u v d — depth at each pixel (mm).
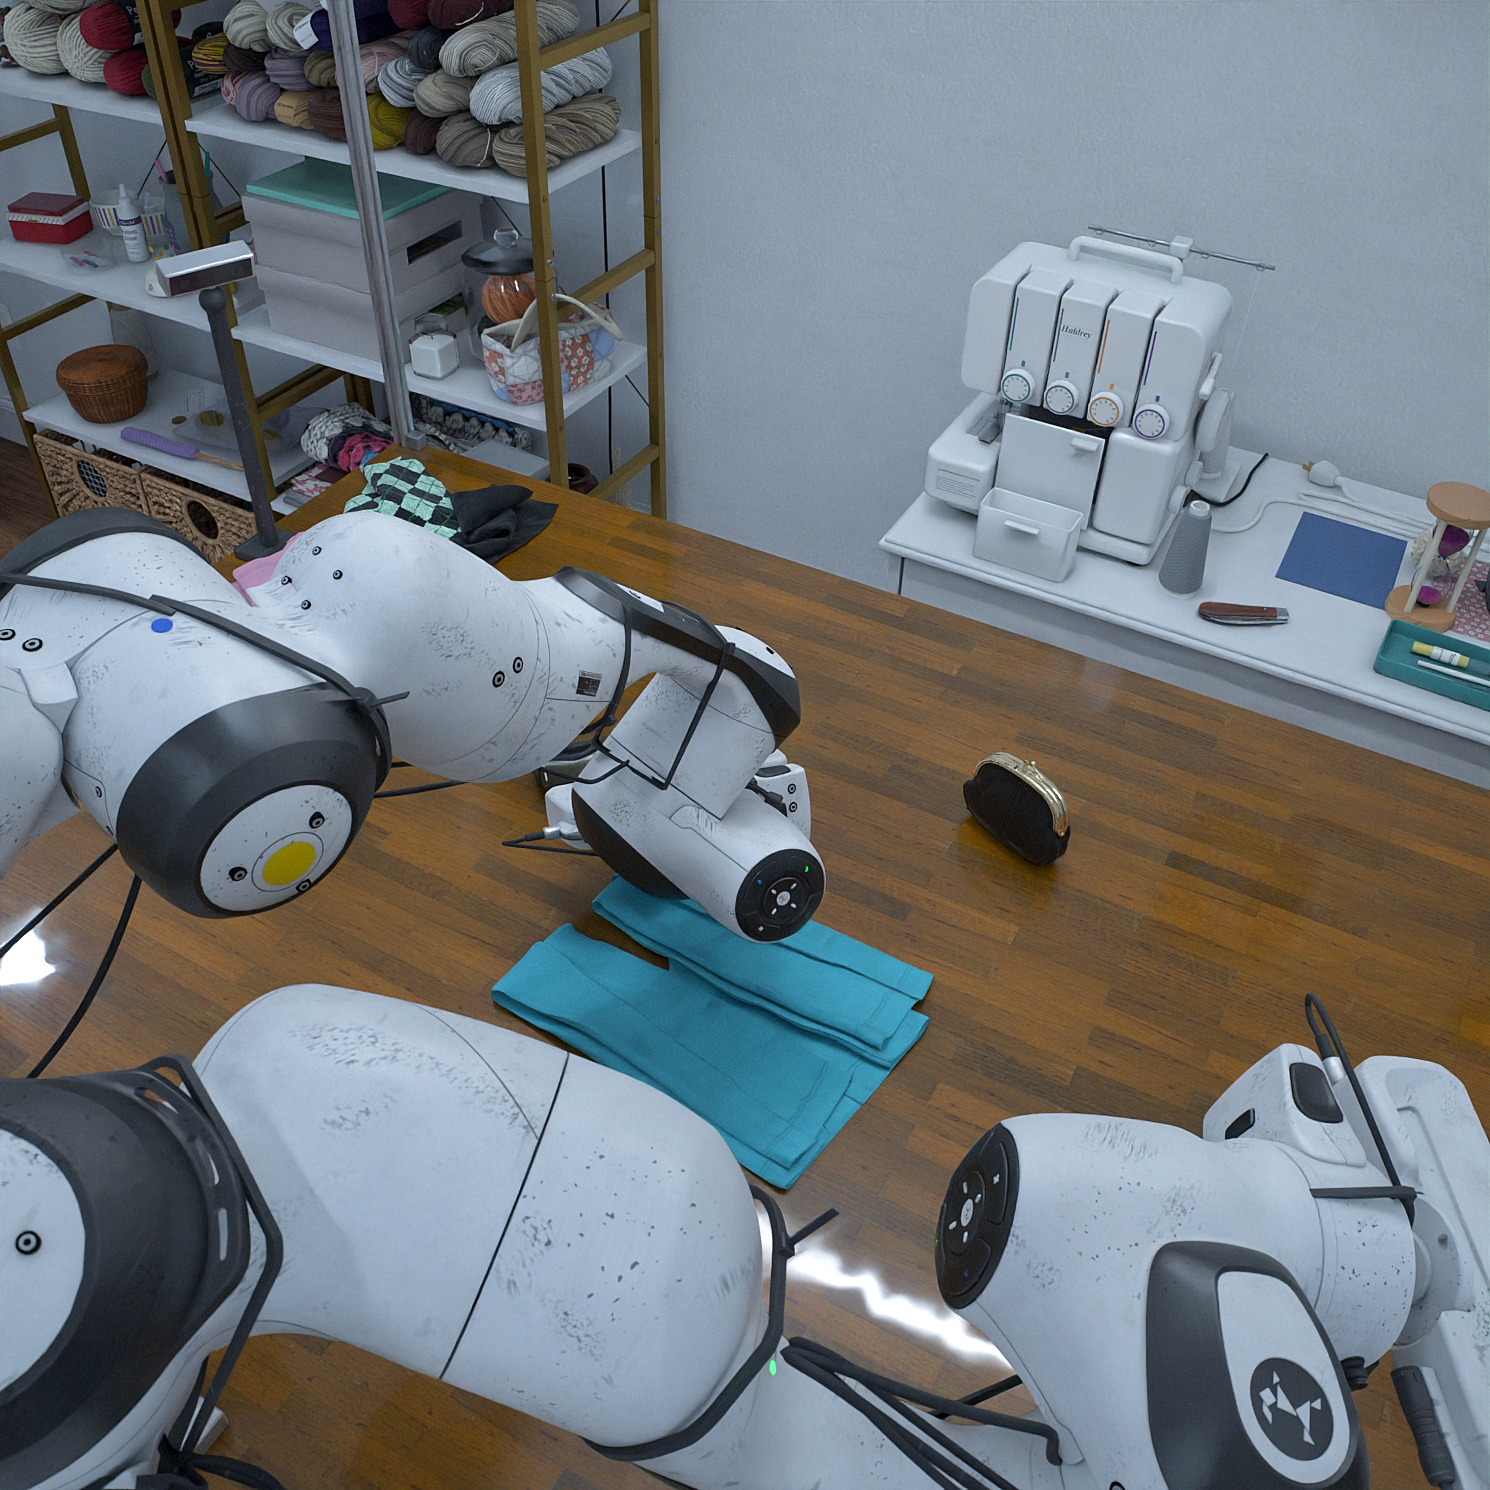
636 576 1506
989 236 1865
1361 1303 503
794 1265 907
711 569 1518
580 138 1864
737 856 893
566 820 1073
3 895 1138
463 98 1790
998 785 1178
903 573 1667
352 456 2377
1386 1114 584
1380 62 1506
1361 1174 534
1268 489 1741
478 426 2538
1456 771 1446
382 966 1092
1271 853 1203
